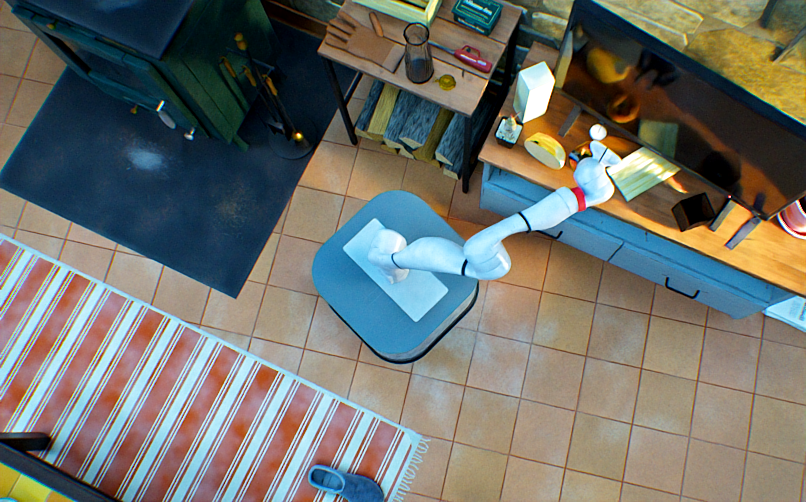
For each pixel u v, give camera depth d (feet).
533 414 8.259
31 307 8.684
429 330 7.520
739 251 6.746
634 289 8.551
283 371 8.438
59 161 9.099
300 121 9.088
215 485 8.165
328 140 9.077
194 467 8.216
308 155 9.028
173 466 8.224
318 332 8.536
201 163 9.042
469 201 8.849
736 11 5.738
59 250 8.847
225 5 7.138
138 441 8.297
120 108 9.239
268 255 8.763
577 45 6.008
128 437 8.310
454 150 8.321
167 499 8.145
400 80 6.725
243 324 8.582
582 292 8.560
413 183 8.919
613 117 6.660
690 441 8.146
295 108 9.175
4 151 9.160
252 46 8.007
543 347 8.428
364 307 7.592
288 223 8.847
